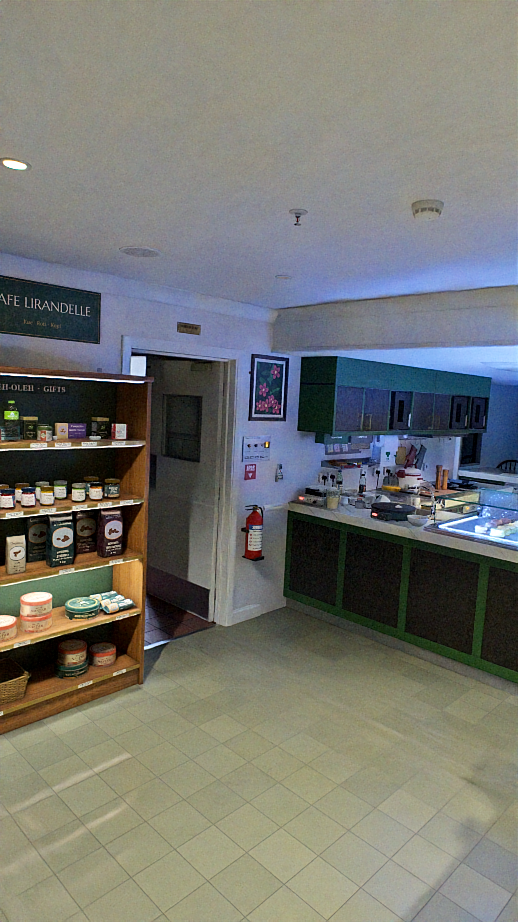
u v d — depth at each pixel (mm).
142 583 3448
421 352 3852
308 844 2323
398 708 3393
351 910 2031
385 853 2296
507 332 3230
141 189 1920
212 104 1335
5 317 3051
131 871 2151
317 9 992
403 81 1201
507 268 2756
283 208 2042
